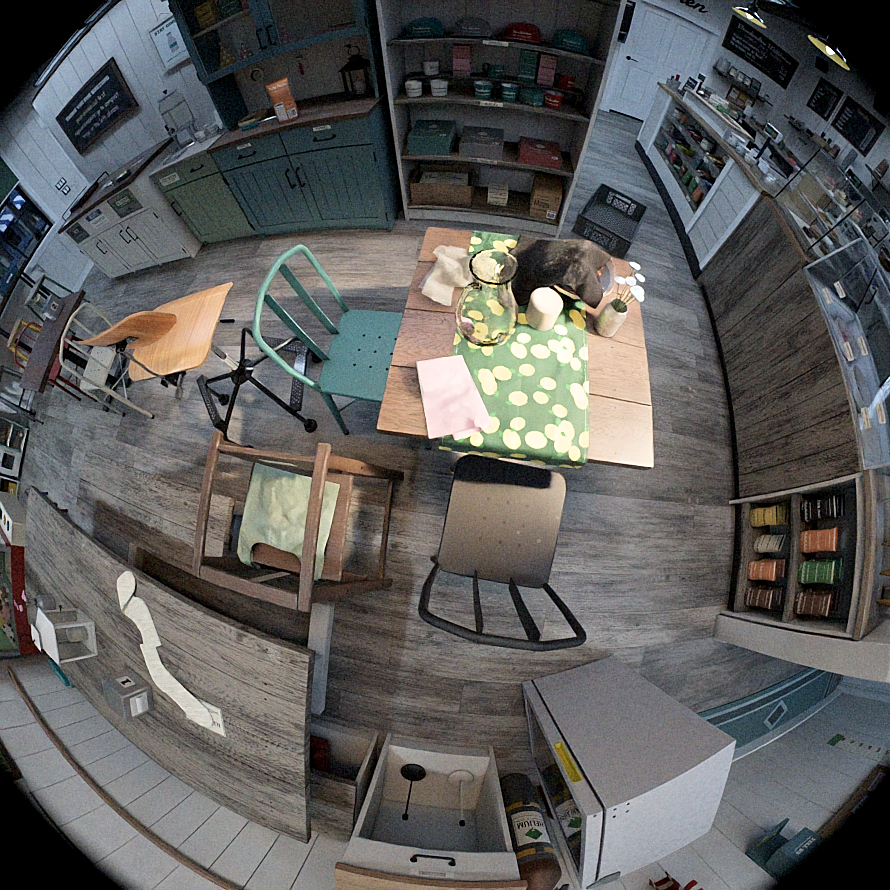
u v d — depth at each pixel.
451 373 0.715
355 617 1.271
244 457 0.810
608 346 0.757
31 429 1.573
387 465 1.448
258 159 1.216
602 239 1.737
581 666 1.168
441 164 1.670
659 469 1.418
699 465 1.416
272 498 0.908
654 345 1.602
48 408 1.621
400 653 1.227
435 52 0.902
